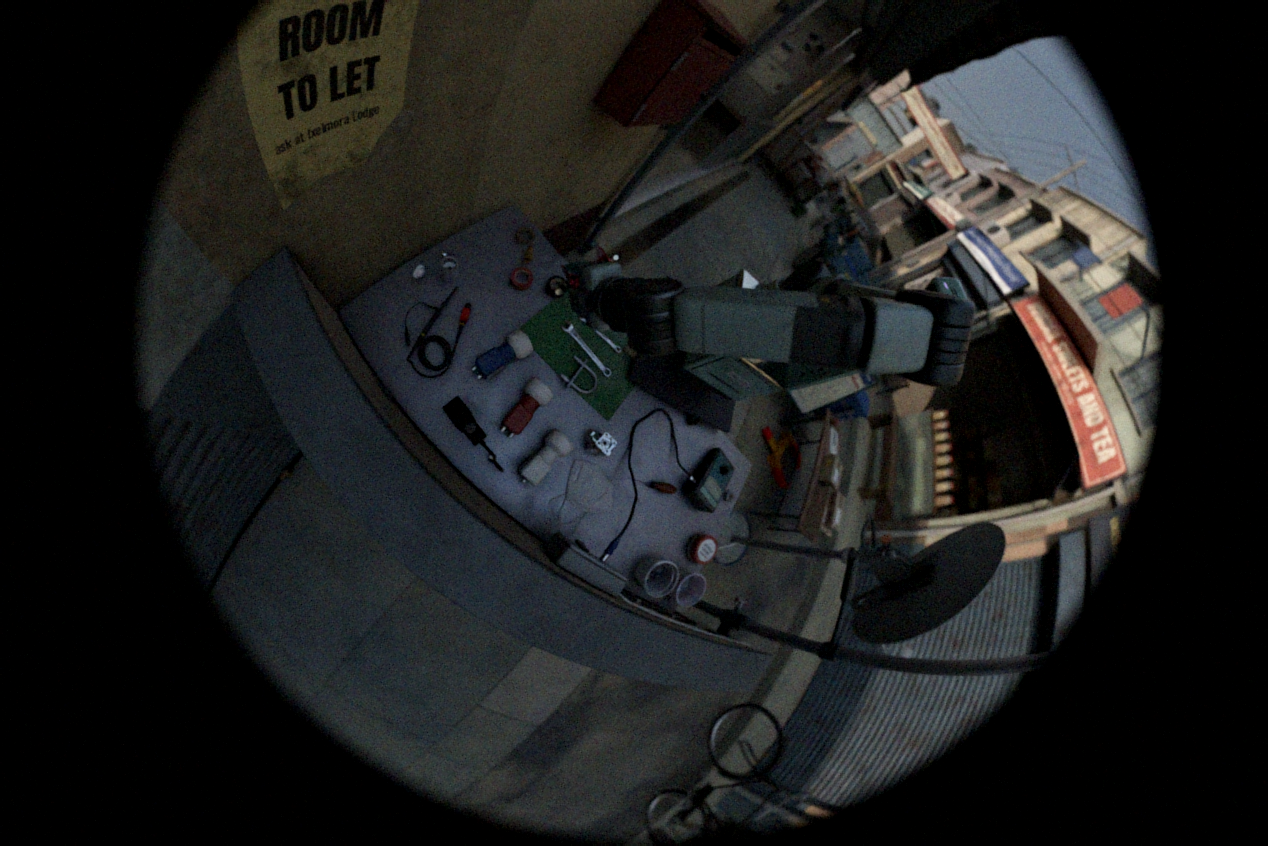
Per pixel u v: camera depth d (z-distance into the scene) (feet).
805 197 15.563
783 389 2.115
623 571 1.819
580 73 1.428
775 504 6.535
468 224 2.104
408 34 0.464
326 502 1.992
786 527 6.516
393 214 1.271
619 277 1.228
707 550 2.140
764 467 6.706
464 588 0.752
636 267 6.437
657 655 1.000
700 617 4.328
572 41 1.102
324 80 0.336
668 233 7.481
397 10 0.334
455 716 1.271
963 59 2.015
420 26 0.470
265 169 0.344
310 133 0.446
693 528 2.280
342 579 1.642
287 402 0.570
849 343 0.717
